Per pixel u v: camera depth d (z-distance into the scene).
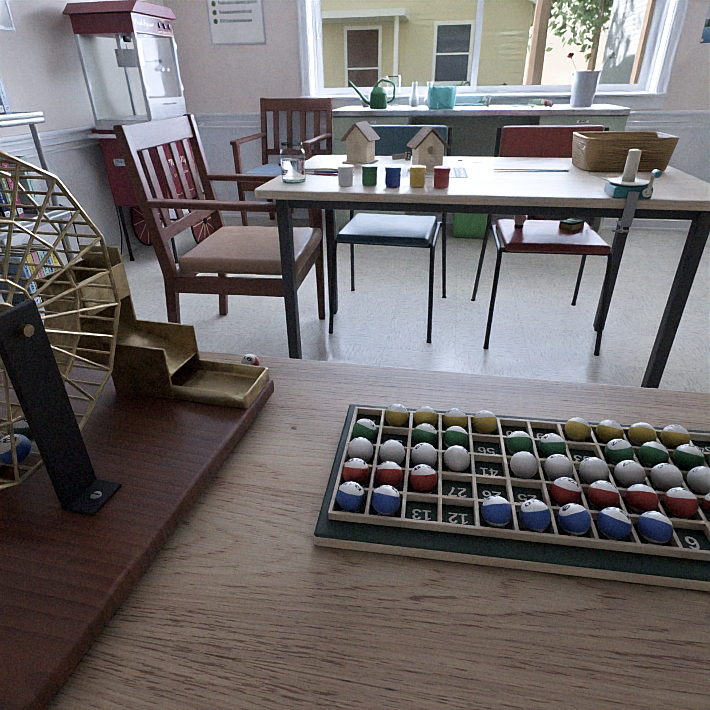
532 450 0.434
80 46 2.714
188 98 3.947
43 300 0.468
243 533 0.379
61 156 2.819
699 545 0.349
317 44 3.694
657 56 3.342
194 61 3.810
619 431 0.433
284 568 0.352
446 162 1.994
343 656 0.297
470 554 0.347
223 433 0.448
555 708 0.271
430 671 0.289
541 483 0.396
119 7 2.581
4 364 0.311
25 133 2.575
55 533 0.352
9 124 1.899
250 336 2.306
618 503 0.378
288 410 0.519
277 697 0.278
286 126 3.900
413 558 0.357
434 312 2.511
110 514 0.366
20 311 0.312
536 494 0.394
